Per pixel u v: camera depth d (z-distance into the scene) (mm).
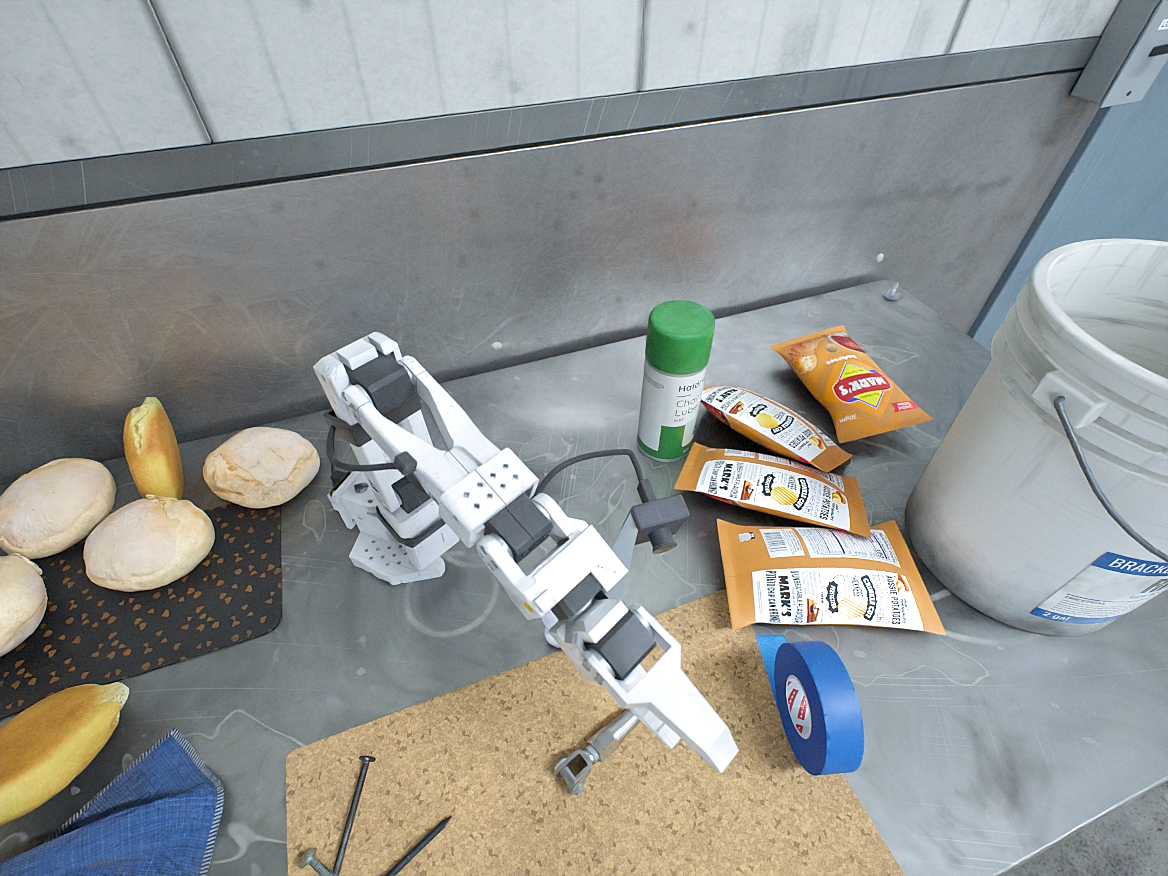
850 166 762
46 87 441
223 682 485
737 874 390
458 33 510
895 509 607
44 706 438
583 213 672
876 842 402
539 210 650
